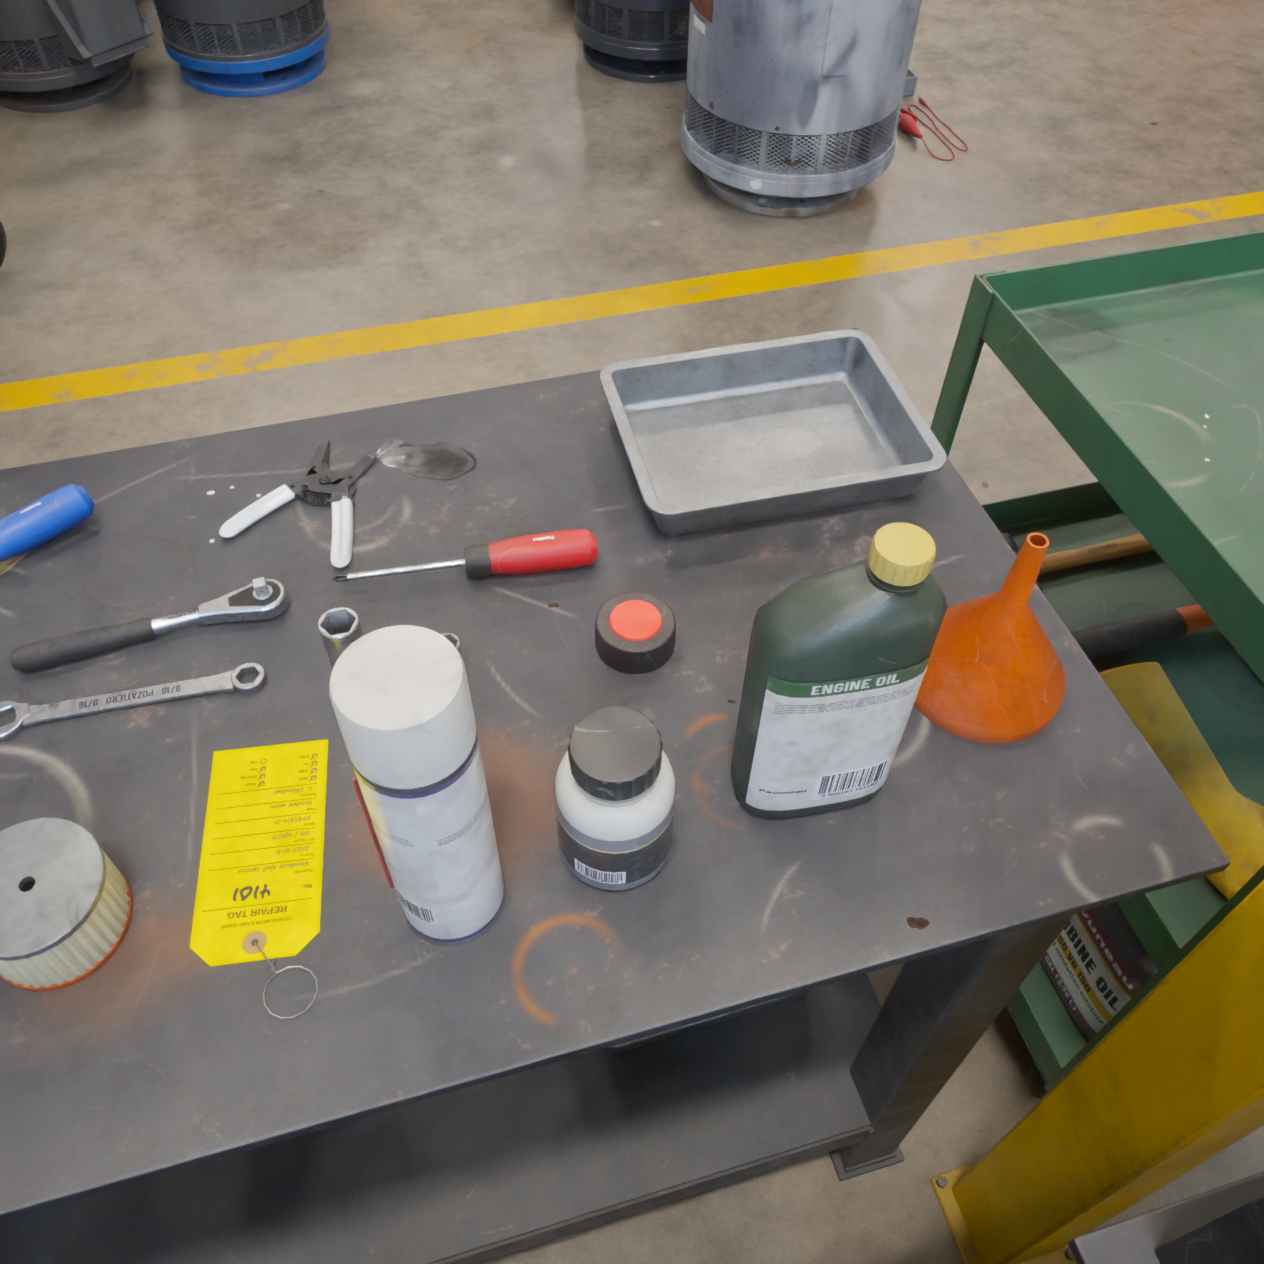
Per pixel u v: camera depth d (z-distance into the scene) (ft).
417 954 2.196
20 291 8.517
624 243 9.064
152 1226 3.798
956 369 3.788
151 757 2.486
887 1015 3.618
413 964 2.182
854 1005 4.327
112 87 10.607
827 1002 4.333
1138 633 4.141
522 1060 2.065
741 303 8.533
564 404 3.309
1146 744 2.542
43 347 8.063
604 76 11.049
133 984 2.149
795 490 2.865
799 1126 4.034
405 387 7.815
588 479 3.098
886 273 8.827
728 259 8.930
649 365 3.205
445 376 7.902
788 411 3.281
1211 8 12.342
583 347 8.144
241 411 7.623
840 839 2.374
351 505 2.983
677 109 10.609
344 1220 3.817
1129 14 12.206
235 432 3.208
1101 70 11.280
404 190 9.567
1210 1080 2.638
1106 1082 3.109
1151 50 11.607
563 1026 2.107
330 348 8.098
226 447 3.166
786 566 2.891
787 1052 4.206
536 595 2.815
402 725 1.618
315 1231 3.794
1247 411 3.380
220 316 8.338
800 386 3.358
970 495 3.075
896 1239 4.383
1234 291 3.800
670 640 2.629
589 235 9.136
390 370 7.939
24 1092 2.017
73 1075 2.037
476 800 1.887
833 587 1.957
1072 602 4.358
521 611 2.779
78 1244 3.760
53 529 2.863
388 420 3.252
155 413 7.598
